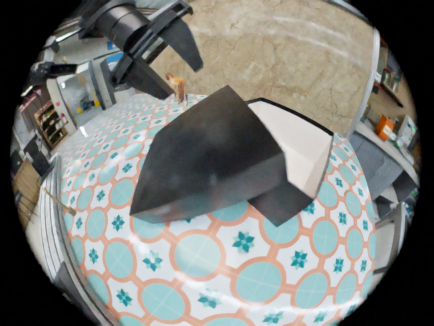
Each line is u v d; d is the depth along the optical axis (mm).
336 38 132
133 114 491
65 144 390
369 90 152
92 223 142
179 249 140
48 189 126
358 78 169
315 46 209
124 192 203
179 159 140
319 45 197
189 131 170
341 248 99
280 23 212
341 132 343
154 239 147
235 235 155
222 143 115
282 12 172
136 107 565
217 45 382
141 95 774
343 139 327
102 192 197
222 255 135
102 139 357
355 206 144
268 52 321
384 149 253
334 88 266
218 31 331
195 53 105
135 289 81
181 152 147
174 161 143
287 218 128
